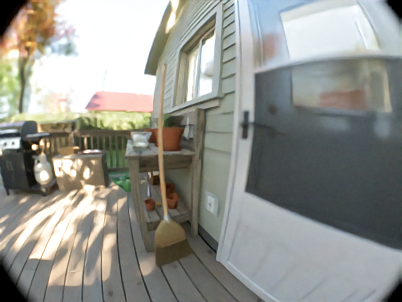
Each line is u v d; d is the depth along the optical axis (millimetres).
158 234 611
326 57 205
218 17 612
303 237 289
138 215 635
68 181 1120
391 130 89
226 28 599
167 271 563
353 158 191
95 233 686
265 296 340
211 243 839
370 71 106
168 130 735
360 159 173
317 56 228
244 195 527
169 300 358
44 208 587
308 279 221
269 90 408
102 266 433
